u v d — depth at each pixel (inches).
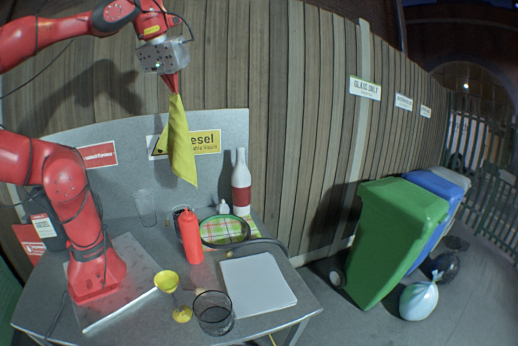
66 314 10.28
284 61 33.20
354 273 43.65
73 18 7.69
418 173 46.64
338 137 44.43
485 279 28.24
